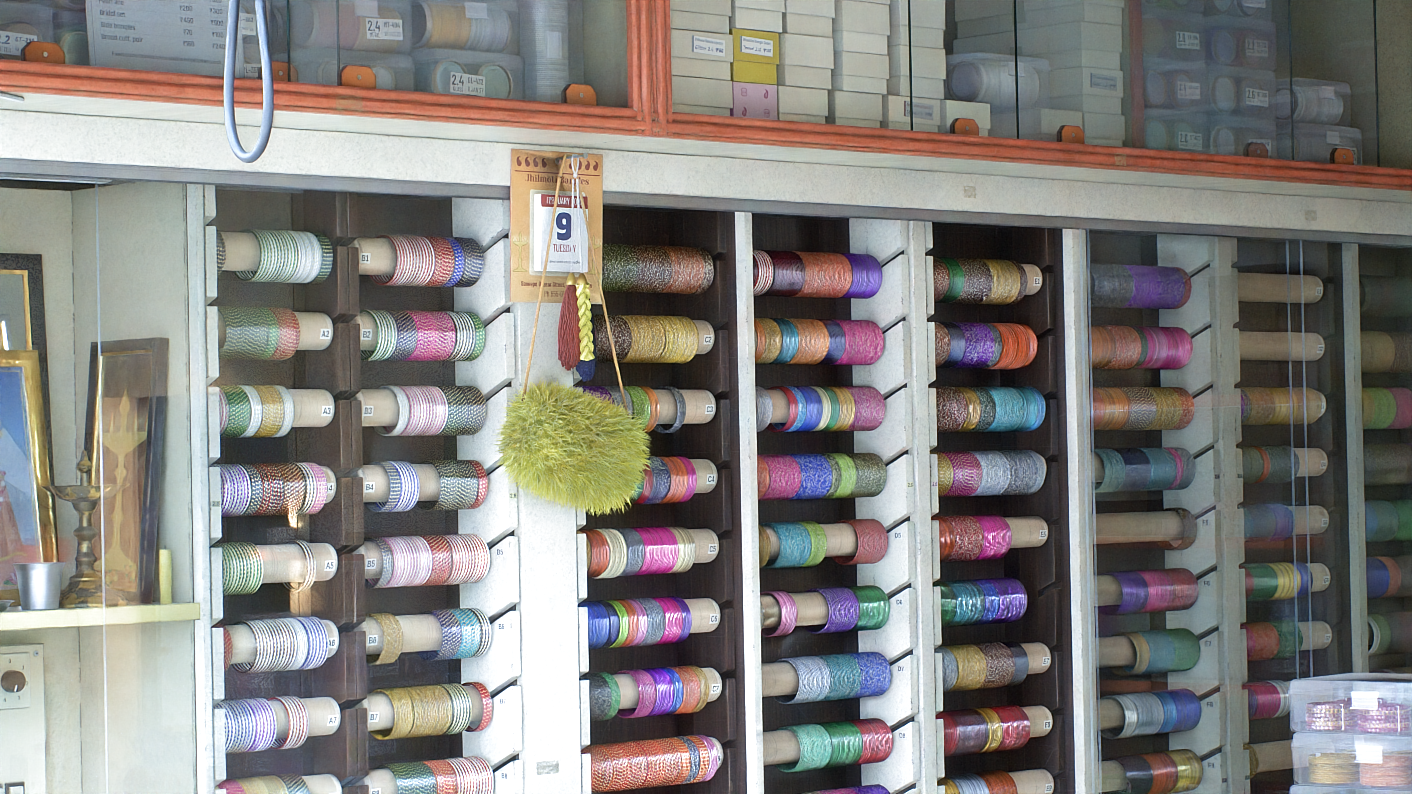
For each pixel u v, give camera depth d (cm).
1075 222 519.6
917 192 494.4
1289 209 556.0
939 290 508.5
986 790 512.0
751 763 474.4
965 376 529.3
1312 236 561.1
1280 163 528.0
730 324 477.5
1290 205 556.2
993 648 515.7
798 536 486.4
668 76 438.5
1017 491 521.0
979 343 513.6
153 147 402.7
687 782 472.3
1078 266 524.7
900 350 497.9
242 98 391.7
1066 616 524.9
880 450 500.9
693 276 473.5
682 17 450.8
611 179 453.1
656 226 484.9
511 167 440.7
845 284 494.6
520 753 446.1
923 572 498.5
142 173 402.3
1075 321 523.8
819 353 490.7
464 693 443.6
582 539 453.2
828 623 490.3
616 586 477.6
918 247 499.8
